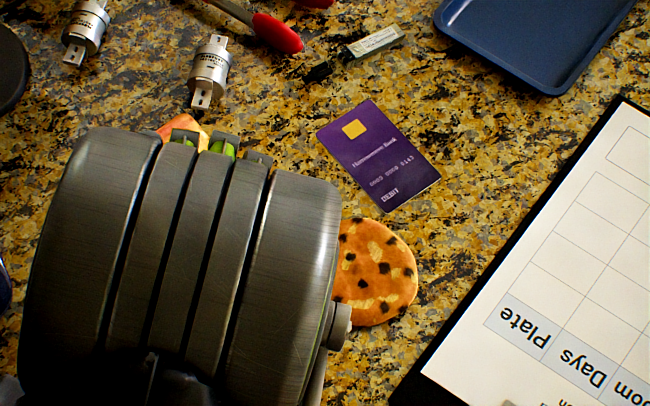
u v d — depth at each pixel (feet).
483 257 3.294
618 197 3.374
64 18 3.561
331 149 3.412
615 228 3.333
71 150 3.376
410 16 3.620
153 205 1.334
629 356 3.175
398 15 3.620
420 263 3.278
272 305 1.317
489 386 3.122
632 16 3.658
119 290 1.311
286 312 1.317
